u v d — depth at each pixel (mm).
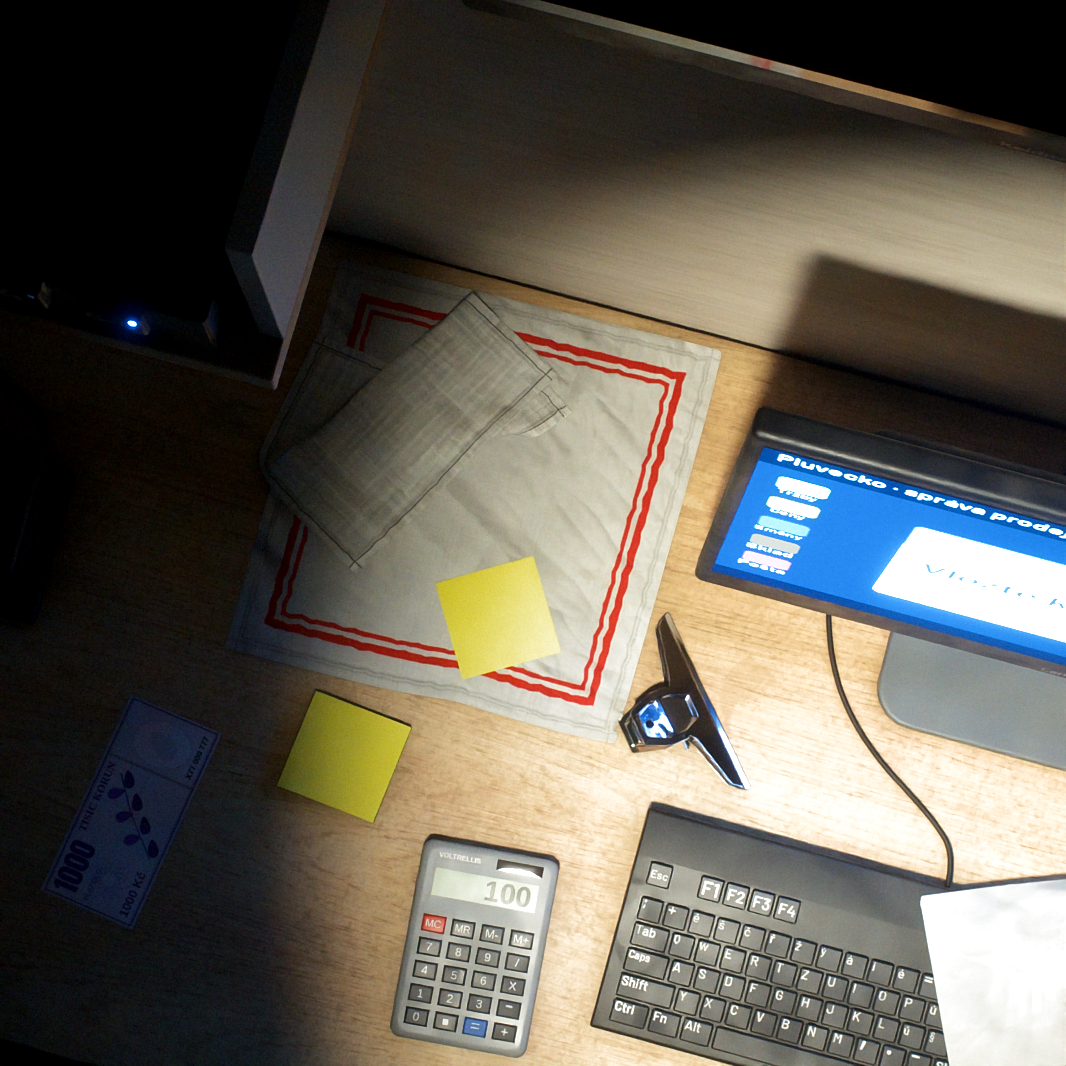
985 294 1627
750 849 1809
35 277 1066
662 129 1481
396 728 1836
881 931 1800
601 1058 1807
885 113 1143
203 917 1822
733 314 1837
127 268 1066
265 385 1133
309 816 1834
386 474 1873
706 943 1796
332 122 1092
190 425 1882
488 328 1892
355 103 1143
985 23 958
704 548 1696
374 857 1830
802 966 1799
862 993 1791
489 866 1810
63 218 1069
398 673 1851
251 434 1881
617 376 1889
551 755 1843
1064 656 1695
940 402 1889
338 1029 1809
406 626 1857
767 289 1750
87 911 1822
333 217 1872
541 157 1595
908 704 1839
